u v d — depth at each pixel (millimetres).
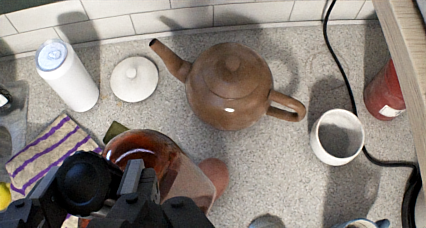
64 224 550
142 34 701
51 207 154
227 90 532
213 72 539
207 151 625
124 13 627
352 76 672
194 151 625
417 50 229
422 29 235
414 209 552
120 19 643
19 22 593
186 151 626
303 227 580
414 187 576
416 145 229
